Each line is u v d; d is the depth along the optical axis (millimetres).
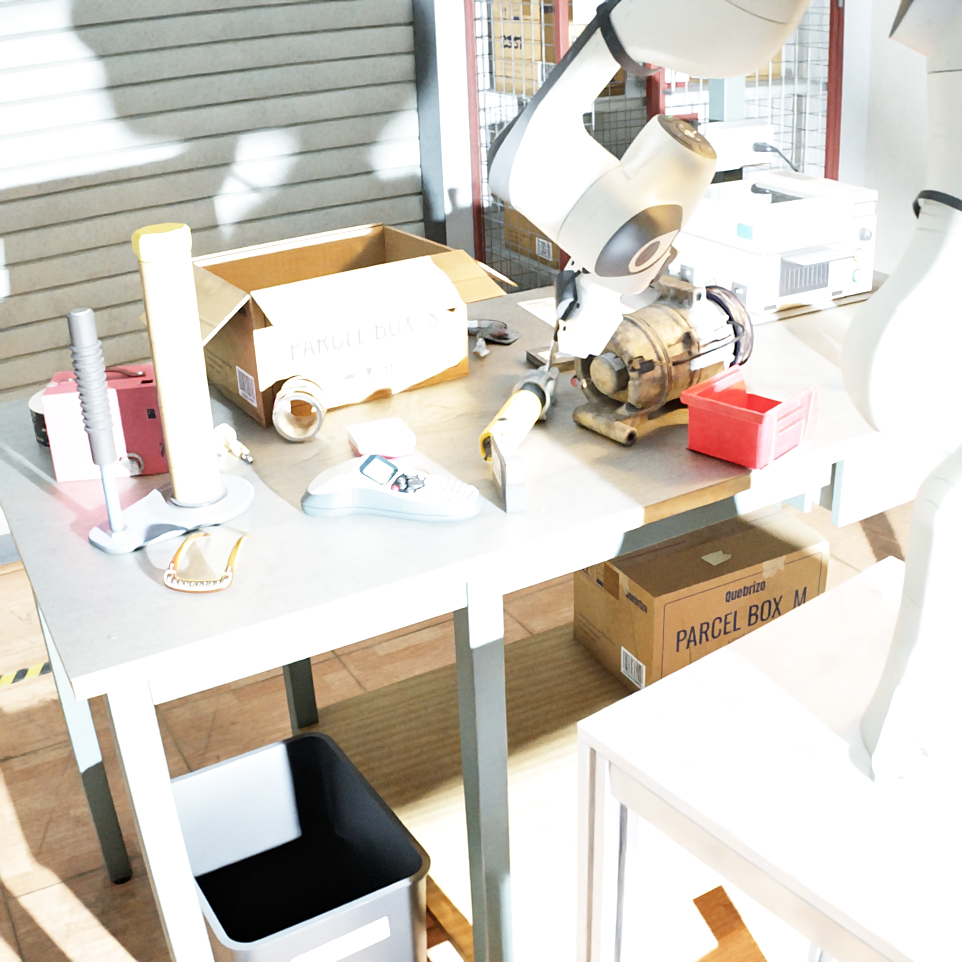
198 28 2707
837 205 1790
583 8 2720
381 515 1205
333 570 1111
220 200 2896
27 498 1285
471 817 1320
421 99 3048
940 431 741
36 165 2643
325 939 1360
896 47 3751
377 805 1526
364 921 1383
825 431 1364
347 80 2944
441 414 1460
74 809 2051
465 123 3211
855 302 1828
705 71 897
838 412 1416
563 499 1229
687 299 1388
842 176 3993
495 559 1135
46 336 2791
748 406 1391
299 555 1140
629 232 1017
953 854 790
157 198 2811
